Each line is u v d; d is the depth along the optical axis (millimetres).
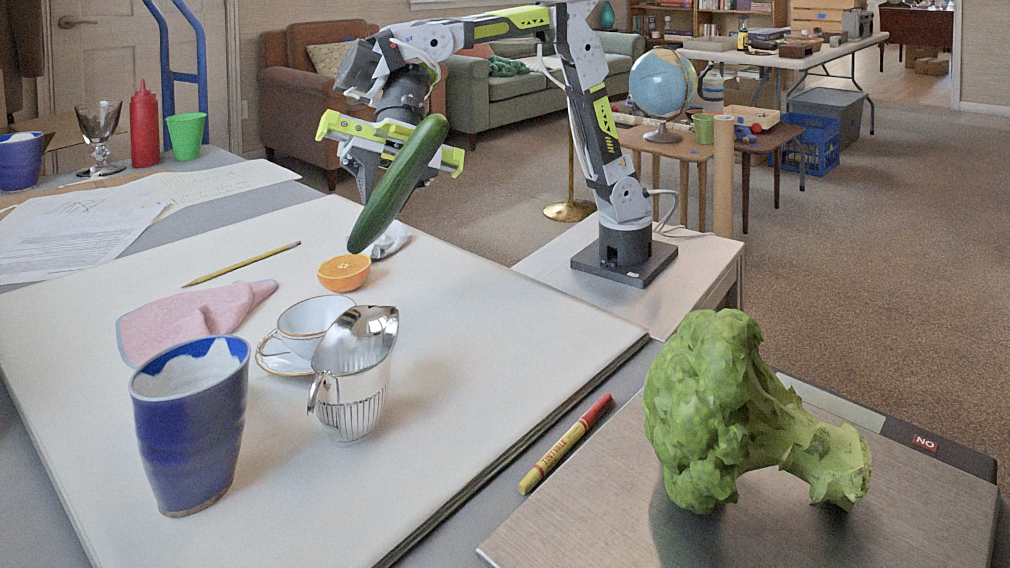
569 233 1181
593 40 977
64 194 1257
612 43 5572
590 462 526
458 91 4067
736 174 3602
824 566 434
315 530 494
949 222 2920
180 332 729
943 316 2130
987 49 5086
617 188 1014
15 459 585
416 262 946
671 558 440
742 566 434
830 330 2048
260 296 828
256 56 3797
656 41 7057
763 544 451
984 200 3198
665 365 490
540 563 436
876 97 5735
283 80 3511
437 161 791
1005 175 3585
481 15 938
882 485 502
